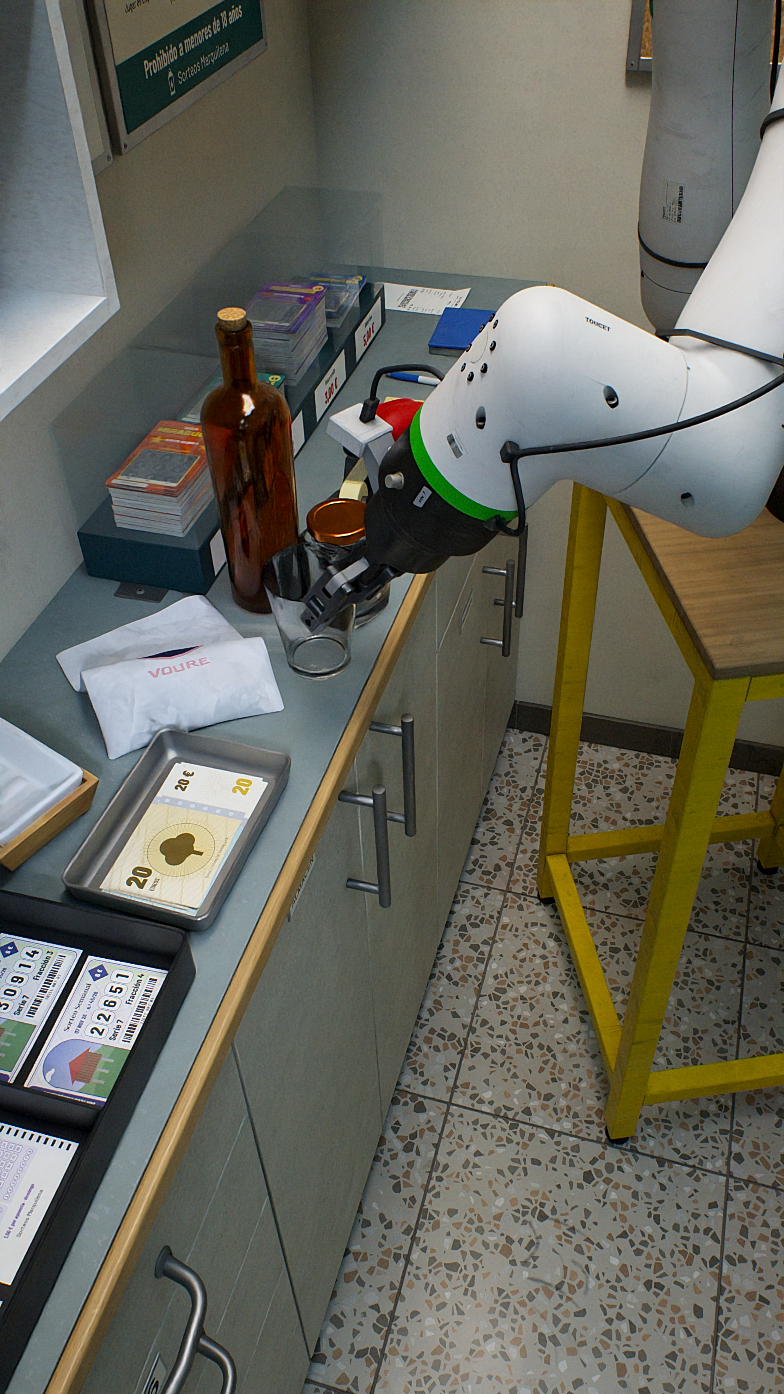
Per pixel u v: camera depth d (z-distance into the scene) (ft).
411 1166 5.233
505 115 4.866
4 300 2.093
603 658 6.733
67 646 3.460
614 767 7.028
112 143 3.522
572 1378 4.577
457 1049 5.659
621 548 6.176
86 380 3.624
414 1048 5.670
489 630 5.604
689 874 3.881
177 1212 2.581
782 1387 4.530
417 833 4.665
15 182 1.988
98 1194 2.227
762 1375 4.563
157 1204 2.256
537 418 2.255
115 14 3.357
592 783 6.937
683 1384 4.549
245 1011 2.815
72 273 2.079
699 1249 4.925
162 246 3.953
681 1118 5.360
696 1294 4.793
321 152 5.198
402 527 2.624
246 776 3.009
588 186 4.964
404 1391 4.562
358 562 2.821
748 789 6.861
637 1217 5.033
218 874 2.782
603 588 6.390
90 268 2.061
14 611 3.454
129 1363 2.447
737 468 2.383
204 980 2.577
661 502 2.440
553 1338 4.686
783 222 2.328
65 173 1.949
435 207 5.217
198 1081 2.396
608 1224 5.014
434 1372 4.608
